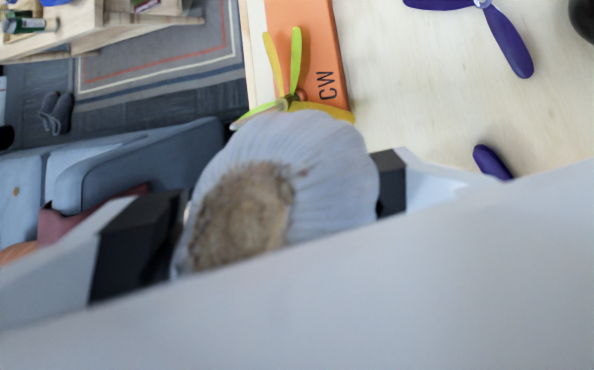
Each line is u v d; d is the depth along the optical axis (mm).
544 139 167
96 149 971
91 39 1503
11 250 911
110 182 756
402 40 202
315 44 214
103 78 1633
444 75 190
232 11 1374
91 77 1670
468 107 182
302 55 216
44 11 1085
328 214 52
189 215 54
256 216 51
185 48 1447
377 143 199
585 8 132
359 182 58
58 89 1767
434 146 186
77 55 1574
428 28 197
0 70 2002
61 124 1641
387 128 198
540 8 176
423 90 193
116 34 1440
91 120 1627
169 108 1437
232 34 1356
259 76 239
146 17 1161
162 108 1453
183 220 901
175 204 58
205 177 57
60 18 1044
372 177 62
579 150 161
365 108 205
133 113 1519
